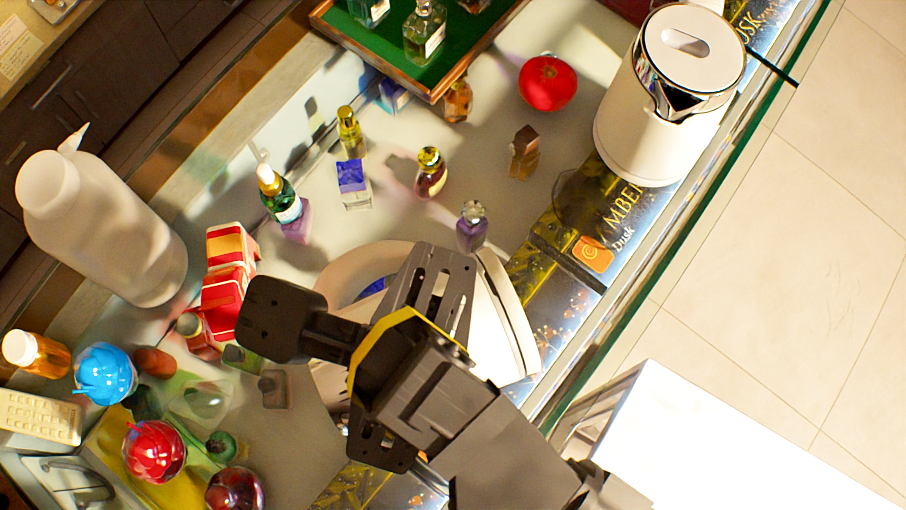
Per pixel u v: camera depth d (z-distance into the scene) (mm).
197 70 1793
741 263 1653
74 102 1458
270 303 420
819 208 1701
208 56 1806
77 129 1524
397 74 778
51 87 1323
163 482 620
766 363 1581
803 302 1626
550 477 343
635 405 835
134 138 1732
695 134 655
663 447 819
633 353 1587
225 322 602
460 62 783
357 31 812
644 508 361
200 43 1793
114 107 1599
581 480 349
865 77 1830
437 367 338
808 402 1553
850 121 1782
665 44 604
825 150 1752
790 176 1726
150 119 1749
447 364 339
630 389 842
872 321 1613
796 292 1633
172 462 619
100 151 1702
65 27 1249
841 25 1884
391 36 810
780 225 1685
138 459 588
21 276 1617
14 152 1370
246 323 426
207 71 1792
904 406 1547
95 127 1580
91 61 1426
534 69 743
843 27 1882
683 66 597
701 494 802
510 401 339
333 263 698
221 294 596
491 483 340
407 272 456
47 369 652
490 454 339
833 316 1616
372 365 386
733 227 1681
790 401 1554
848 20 1891
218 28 1817
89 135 1577
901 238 1681
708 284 1637
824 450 1518
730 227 1680
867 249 1670
